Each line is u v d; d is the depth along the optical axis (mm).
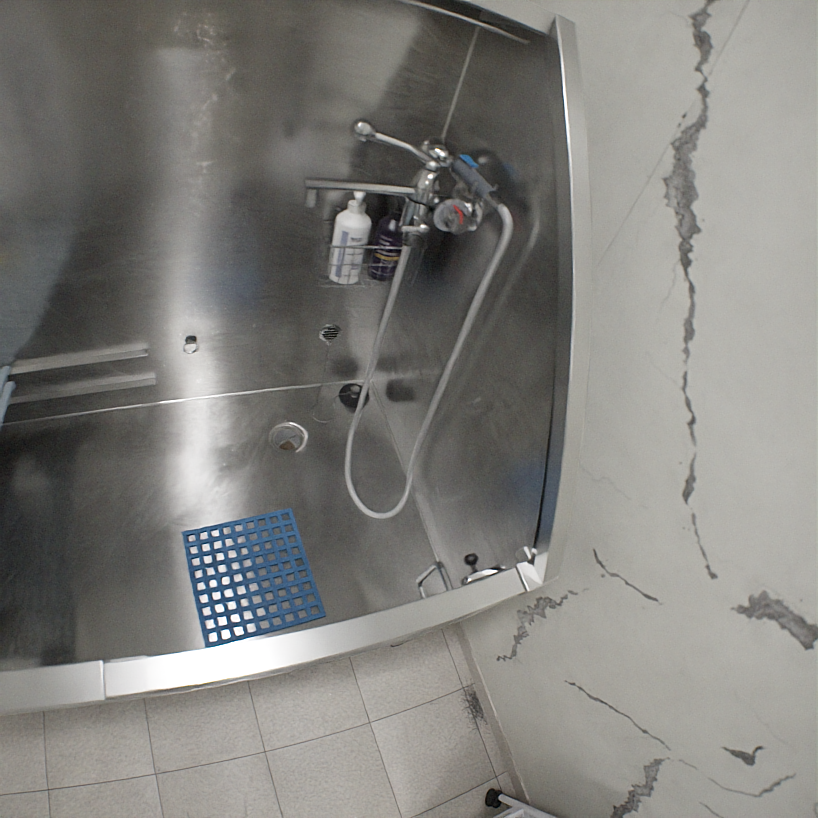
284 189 700
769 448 396
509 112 515
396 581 921
